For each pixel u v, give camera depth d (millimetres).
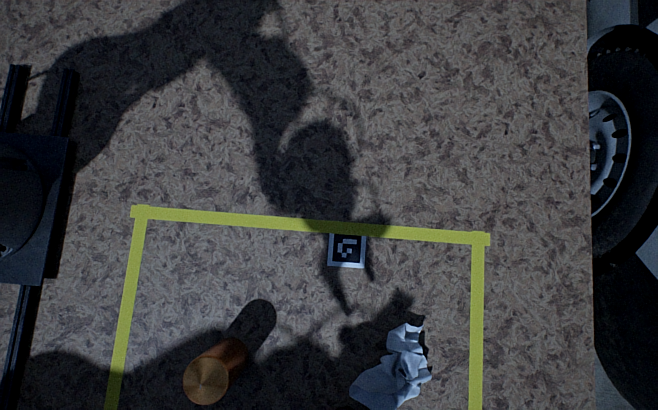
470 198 697
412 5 756
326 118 721
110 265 681
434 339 659
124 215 694
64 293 673
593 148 1085
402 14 753
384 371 612
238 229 690
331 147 712
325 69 736
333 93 729
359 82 732
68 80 713
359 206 695
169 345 659
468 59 738
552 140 713
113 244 686
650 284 818
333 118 721
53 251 685
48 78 735
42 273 653
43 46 746
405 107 724
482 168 705
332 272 677
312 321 665
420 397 645
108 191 701
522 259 679
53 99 729
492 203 695
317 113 723
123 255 683
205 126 719
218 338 661
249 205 696
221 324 664
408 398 633
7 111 704
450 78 732
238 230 689
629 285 879
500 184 700
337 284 674
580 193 697
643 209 874
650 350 825
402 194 698
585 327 661
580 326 662
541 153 709
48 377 652
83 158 711
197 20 753
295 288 673
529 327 662
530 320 663
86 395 648
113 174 706
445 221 690
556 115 720
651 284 815
